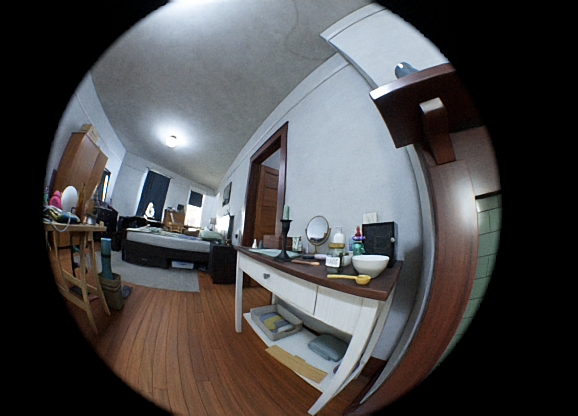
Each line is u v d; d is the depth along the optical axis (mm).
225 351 524
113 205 2246
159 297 910
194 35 476
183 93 1384
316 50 802
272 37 689
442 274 98
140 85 855
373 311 182
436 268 117
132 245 1458
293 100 1434
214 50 791
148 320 512
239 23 462
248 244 1988
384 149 527
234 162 3639
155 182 3698
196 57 824
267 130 1923
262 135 2056
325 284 289
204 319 844
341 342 441
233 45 770
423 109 99
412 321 157
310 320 720
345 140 761
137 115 1452
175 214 4151
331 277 296
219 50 808
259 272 629
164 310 746
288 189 1240
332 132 863
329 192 841
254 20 441
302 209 1039
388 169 510
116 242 1507
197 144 2894
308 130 1109
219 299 1299
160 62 661
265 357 520
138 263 1491
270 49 864
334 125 849
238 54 915
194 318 811
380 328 308
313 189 971
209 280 1836
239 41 723
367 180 617
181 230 2898
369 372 207
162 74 880
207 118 2074
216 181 5495
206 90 1439
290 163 1279
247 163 2504
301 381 300
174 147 2897
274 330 660
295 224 1079
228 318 953
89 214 296
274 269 529
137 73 605
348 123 738
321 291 323
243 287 1801
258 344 654
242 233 2018
